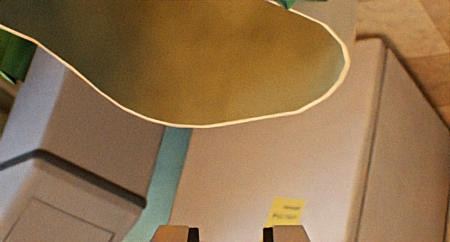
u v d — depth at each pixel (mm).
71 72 2106
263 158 2230
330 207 2022
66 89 2085
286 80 559
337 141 2112
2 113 3164
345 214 1986
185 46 626
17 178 2034
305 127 2199
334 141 2118
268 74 572
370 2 2136
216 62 610
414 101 2370
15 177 2050
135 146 2183
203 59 616
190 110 607
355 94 2155
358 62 2203
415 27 2189
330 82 515
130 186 2145
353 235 1978
